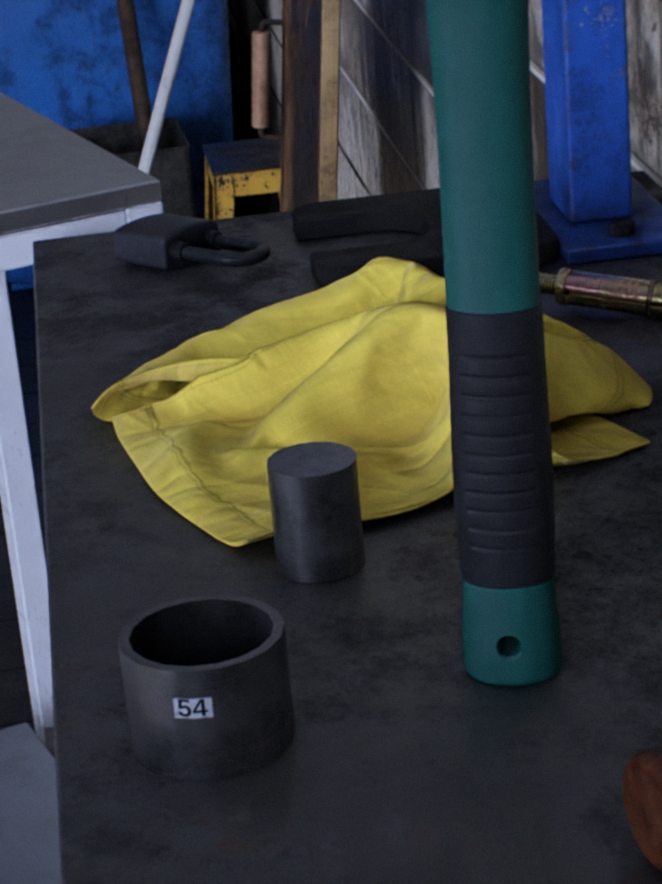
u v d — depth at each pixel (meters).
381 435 1.091
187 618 0.843
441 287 1.147
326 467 0.939
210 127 4.200
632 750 0.800
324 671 0.875
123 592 0.957
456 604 0.921
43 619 2.049
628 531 0.974
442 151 0.780
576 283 1.235
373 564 0.963
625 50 1.337
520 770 0.794
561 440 1.070
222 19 4.134
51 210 1.484
